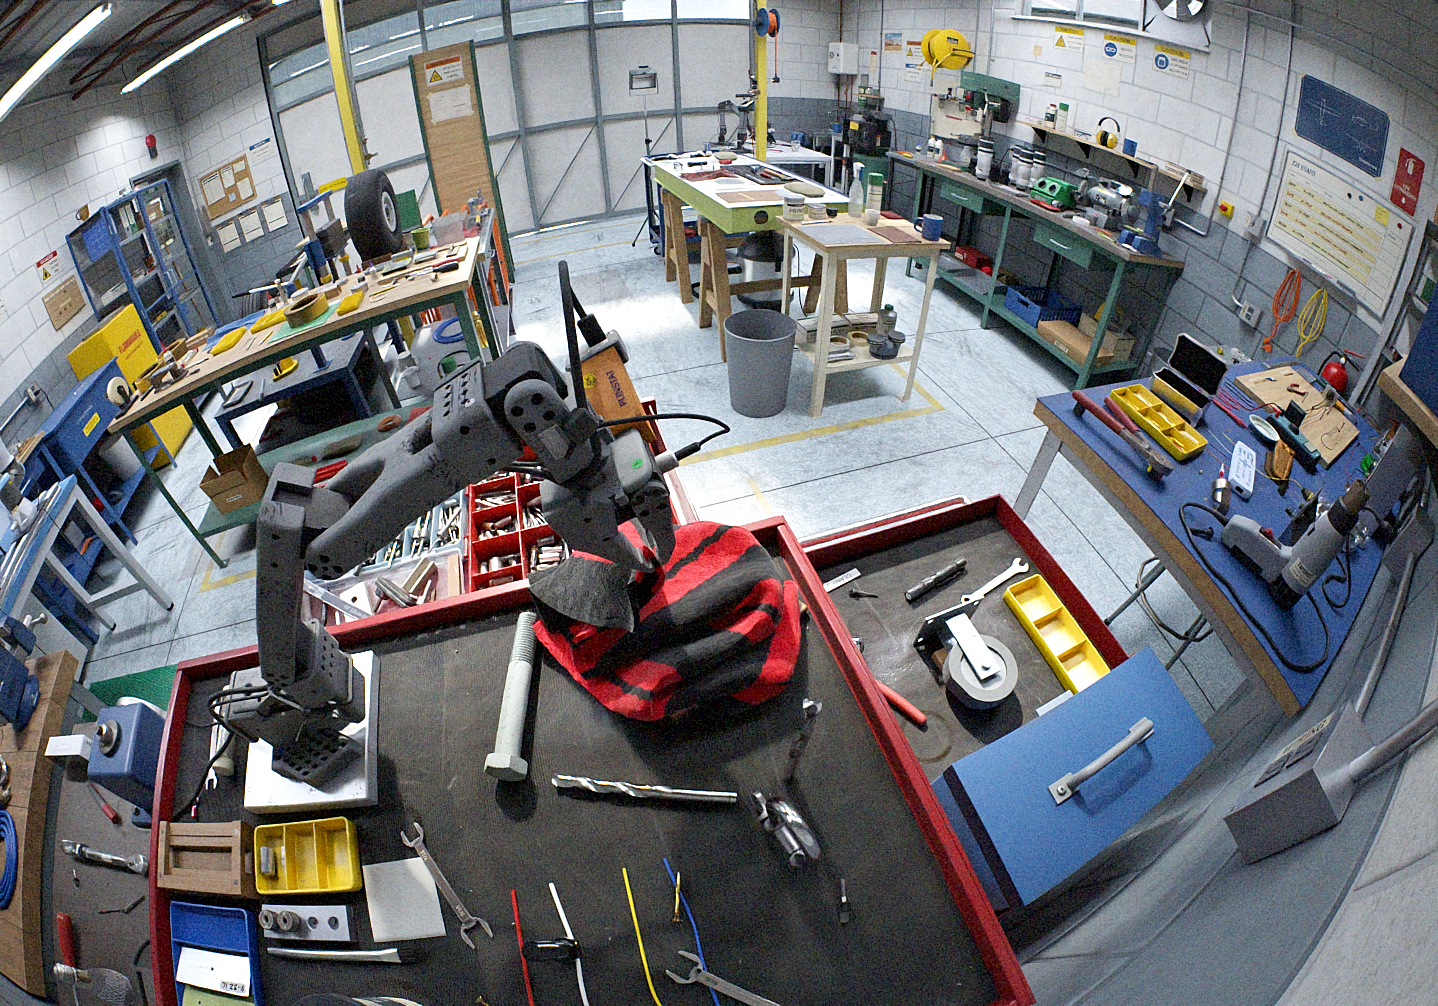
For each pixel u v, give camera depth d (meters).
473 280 1.896
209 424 2.694
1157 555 0.683
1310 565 0.436
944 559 0.808
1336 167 0.819
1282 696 0.428
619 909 0.287
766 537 0.504
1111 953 0.257
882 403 2.417
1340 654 0.428
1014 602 0.720
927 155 3.481
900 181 4.087
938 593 0.763
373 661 0.402
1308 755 0.191
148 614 1.574
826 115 4.501
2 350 0.944
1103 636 0.660
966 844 0.453
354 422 2.103
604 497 0.272
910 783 0.329
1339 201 0.889
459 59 2.391
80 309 1.615
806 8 3.584
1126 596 1.601
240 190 3.050
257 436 2.503
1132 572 1.674
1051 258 2.885
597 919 0.282
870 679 0.386
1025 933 0.467
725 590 0.400
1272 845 0.190
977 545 0.825
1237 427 0.818
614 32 3.489
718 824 0.330
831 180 4.529
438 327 2.749
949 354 2.766
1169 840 0.435
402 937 0.255
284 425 2.308
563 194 4.522
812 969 0.255
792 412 2.370
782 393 2.285
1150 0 1.251
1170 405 0.837
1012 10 2.103
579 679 0.401
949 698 0.644
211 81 2.160
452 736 0.372
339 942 0.242
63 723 0.435
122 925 0.247
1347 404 0.986
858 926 0.274
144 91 1.601
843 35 3.825
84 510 1.118
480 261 1.915
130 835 0.347
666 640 0.396
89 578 1.692
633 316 3.117
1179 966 0.163
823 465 2.117
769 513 1.940
